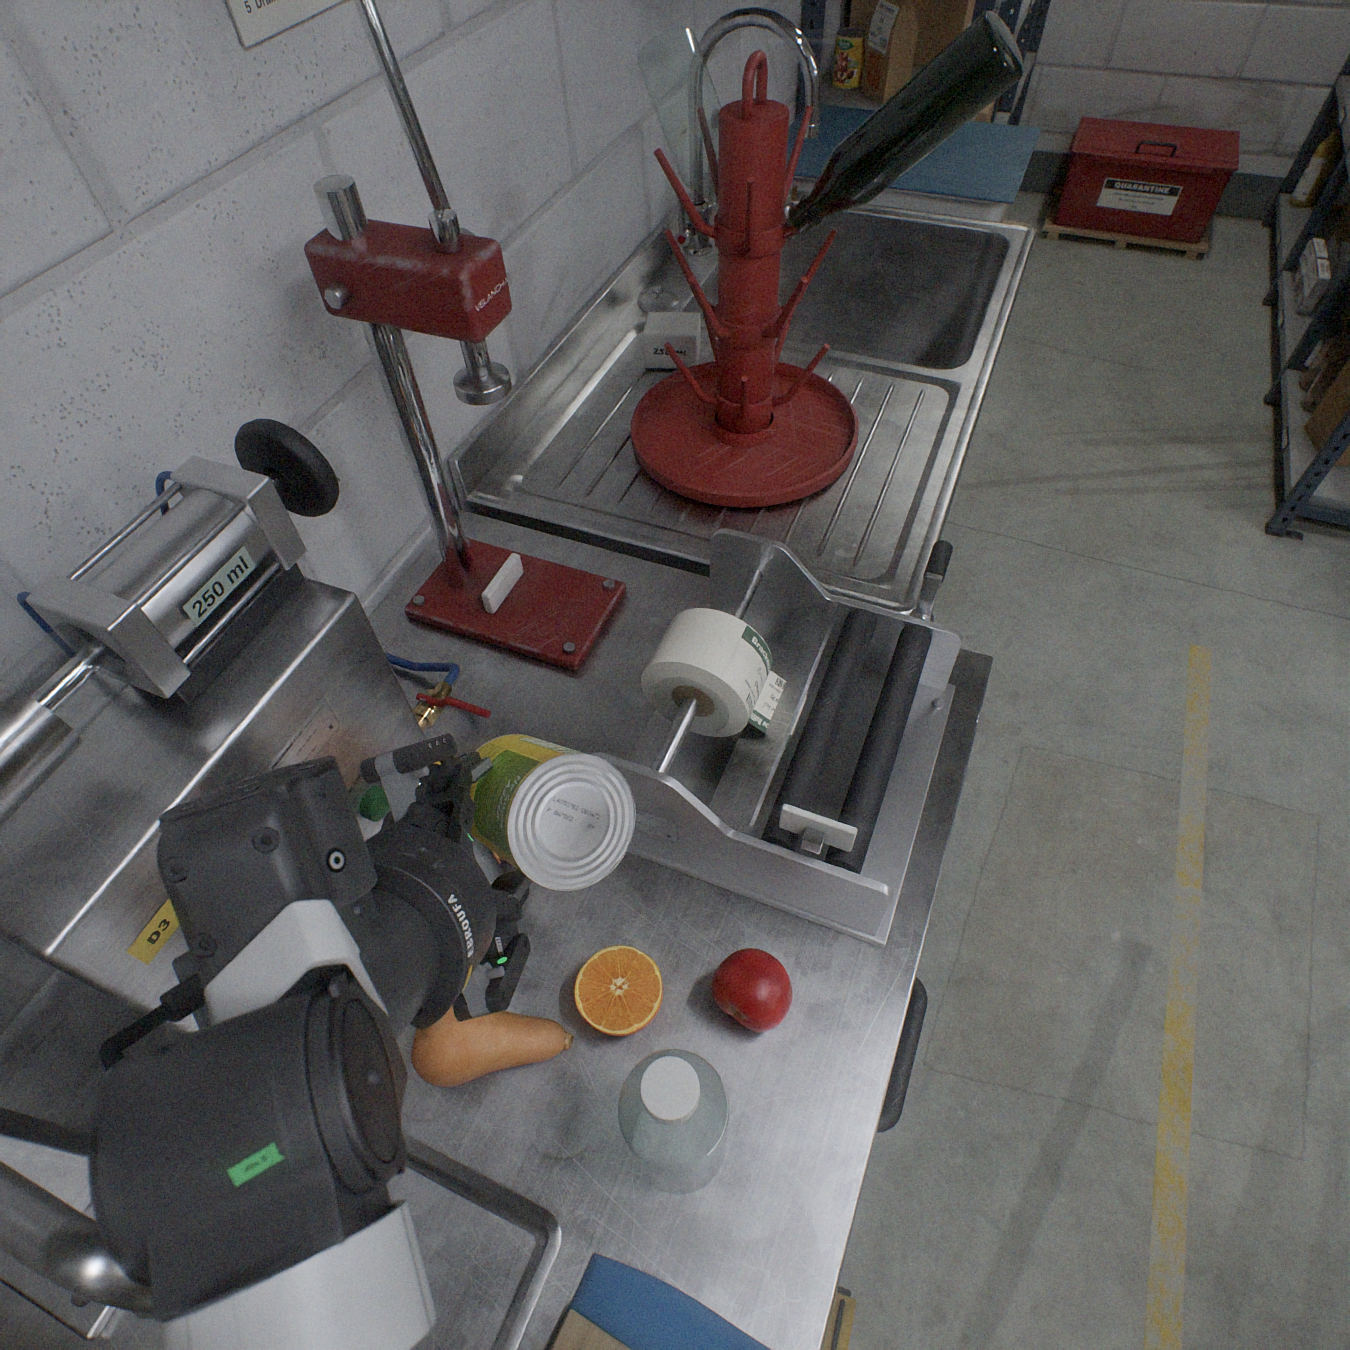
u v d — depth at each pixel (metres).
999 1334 1.247
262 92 0.678
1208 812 1.747
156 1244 0.190
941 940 1.613
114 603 0.505
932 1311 1.267
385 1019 0.265
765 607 0.878
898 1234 1.328
